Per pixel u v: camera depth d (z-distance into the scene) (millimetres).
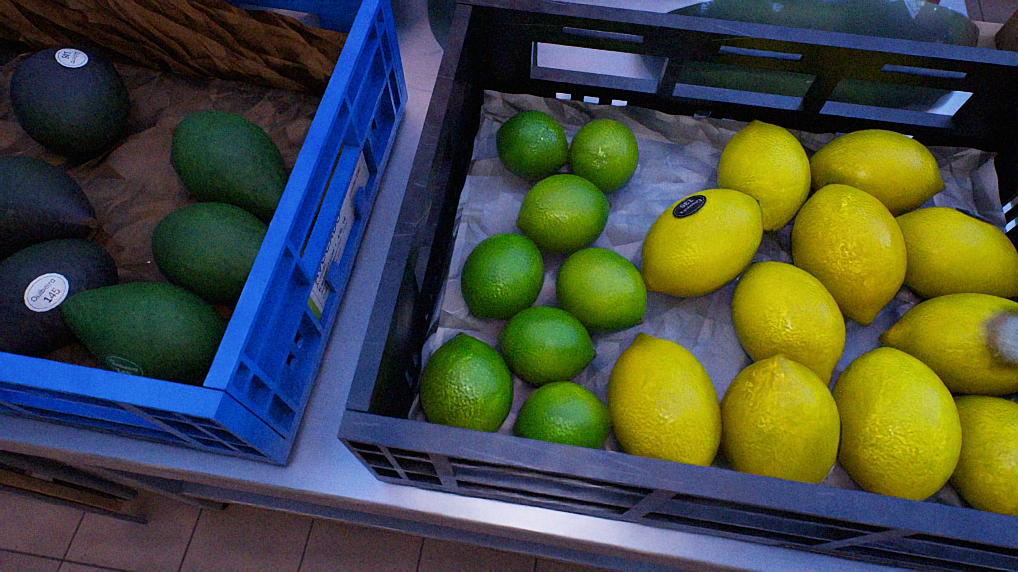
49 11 476
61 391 292
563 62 545
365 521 939
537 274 389
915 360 351
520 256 384
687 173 471
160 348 353
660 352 350
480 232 450
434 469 332
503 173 470
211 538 1112
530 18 412
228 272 379
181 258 375
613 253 391
